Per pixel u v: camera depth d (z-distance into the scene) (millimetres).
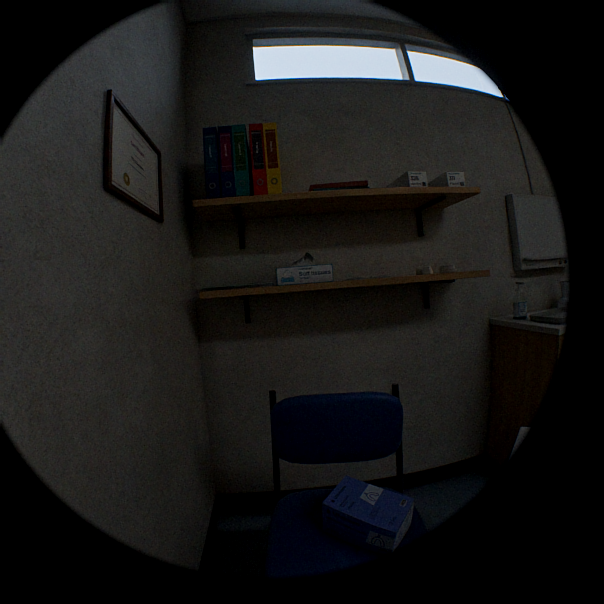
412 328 1252
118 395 532
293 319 1247
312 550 545
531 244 1207
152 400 692
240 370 1243
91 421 432
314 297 1249
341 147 1258
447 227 1259
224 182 1004
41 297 353
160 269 838
